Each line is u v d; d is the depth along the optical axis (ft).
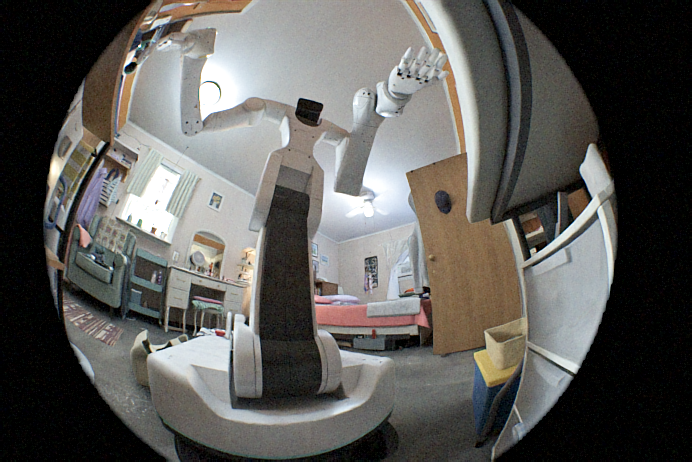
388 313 5.710
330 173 8.528
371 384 0.837
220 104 4.758
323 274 13.644
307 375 0.776
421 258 5.244
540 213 1.119
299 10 2.183
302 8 2.127
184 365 0.525
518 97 0.249
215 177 8.155
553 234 0.854
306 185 1.968
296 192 1.708
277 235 1.360
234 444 0.263
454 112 4.699
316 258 13.492
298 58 3.701
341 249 16.085
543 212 1.045
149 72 2.198
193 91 1.168
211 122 1.644
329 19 2.524
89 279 1.202
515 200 0.901
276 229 1.389
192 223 6.658
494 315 3.077
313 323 1.086
